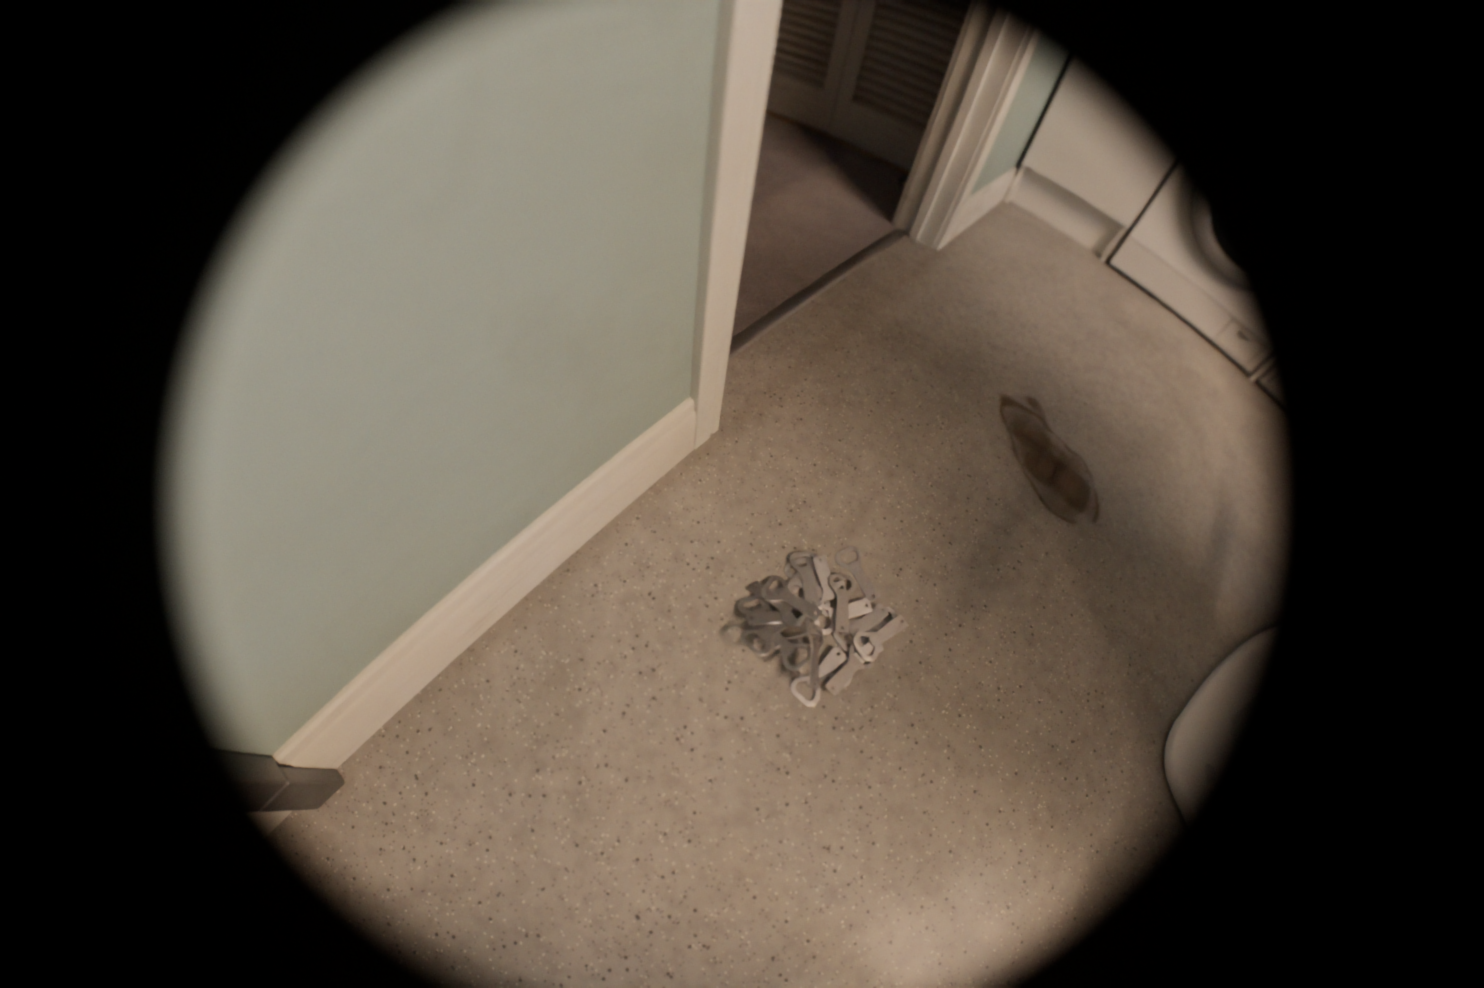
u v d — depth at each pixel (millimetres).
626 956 463
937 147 1001
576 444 563
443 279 297
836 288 1058
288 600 343
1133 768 603
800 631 681
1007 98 825
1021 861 539
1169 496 873
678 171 394
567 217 343
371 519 377
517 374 416
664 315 530
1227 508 880
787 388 895
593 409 544
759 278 1048
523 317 378
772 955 476
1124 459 906
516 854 508
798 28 1273
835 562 736
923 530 777
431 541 460
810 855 539
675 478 782
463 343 347
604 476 646
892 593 720
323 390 274
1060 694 658
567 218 344
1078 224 1336
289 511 302
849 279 1081
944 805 576
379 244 245
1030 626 710
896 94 1257
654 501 759
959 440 876
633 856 523
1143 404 1004
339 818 492
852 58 1245
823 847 545
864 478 814
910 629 694
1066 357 1044
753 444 827
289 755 433
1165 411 1006
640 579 697
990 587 737
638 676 632
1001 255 1236
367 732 538
